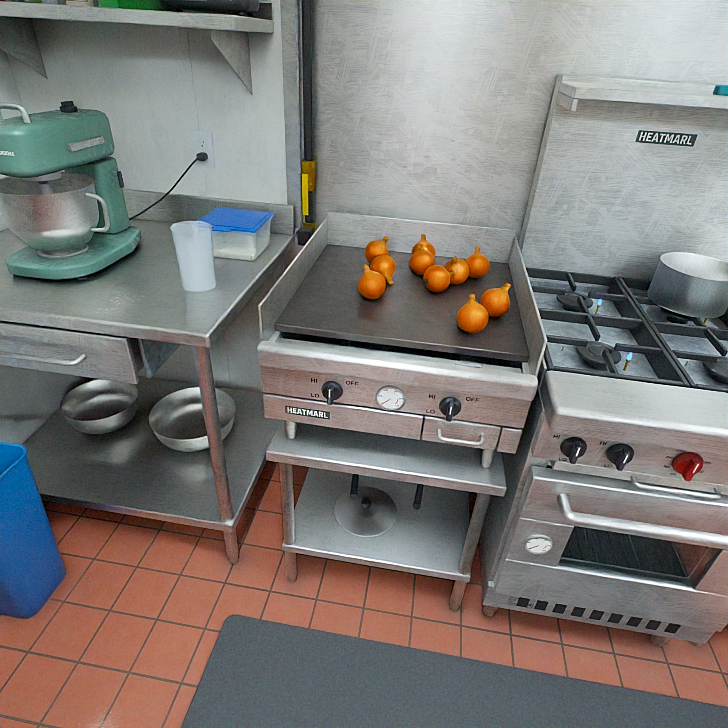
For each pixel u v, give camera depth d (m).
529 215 1.486
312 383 1.133
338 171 1.590
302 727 1.268
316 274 1.428
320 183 1.619
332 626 1.498
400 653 1.434
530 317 1.161
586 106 1.311
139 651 1.409
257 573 1.632
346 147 1.546
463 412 1.111
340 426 1.191
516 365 1.181
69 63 1.544
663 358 1.154
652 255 1.491
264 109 1.528
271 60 1.452
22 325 1.190
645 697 1.370
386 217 1.572
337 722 1.281
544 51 1.335
